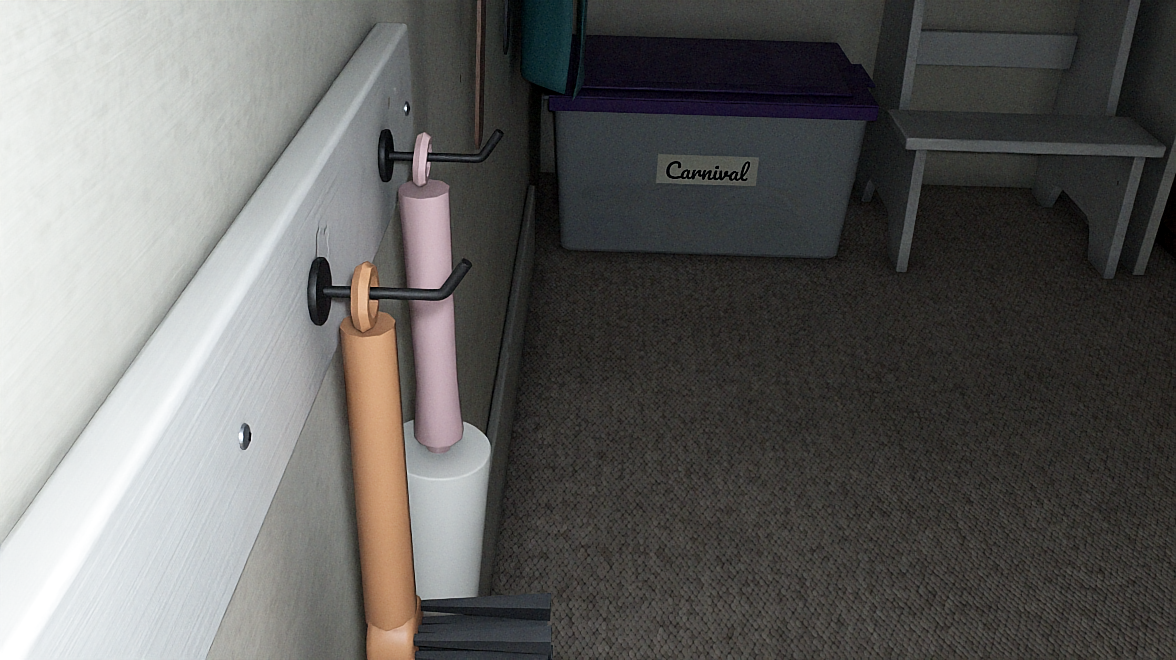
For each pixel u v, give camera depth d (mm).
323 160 360
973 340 1618
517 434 1383
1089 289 1770
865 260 1841
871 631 1105
